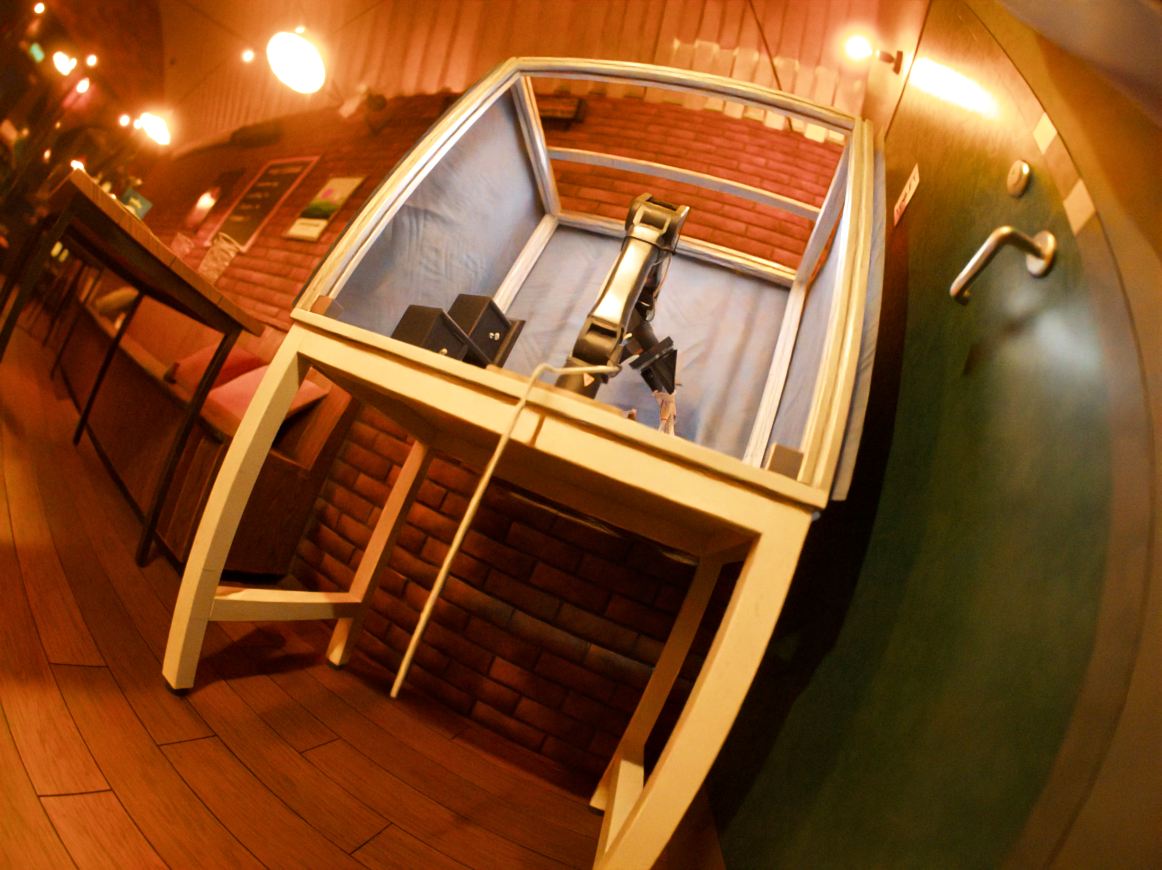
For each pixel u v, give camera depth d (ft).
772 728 2.016
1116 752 0.228
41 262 1.120
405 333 2.441
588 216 4.425
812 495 1.538
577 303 4.271
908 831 0.670
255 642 2.835
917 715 0.961
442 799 2.197
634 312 3.186
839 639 1.793
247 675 2.330
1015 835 0.345
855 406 1.680
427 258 3.168
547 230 4.426
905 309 2.286
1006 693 0.646
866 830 0.833
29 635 0.844
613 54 5.852
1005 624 0.771
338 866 1.195
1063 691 0.464
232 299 5.933
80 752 0.652
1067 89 0.553
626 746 2.703
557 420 1.777
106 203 1.407
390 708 3.118
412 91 7.105
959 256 1.600
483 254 3.837
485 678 3.729
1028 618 0.690
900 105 2.825
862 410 1.624
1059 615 0.582
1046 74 0.644
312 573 4.248
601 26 5.570
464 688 3.715
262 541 3.827
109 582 1.941
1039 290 0.931
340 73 7.389
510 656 3.772
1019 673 0.635
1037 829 0.295
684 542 3.277
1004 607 0.804
